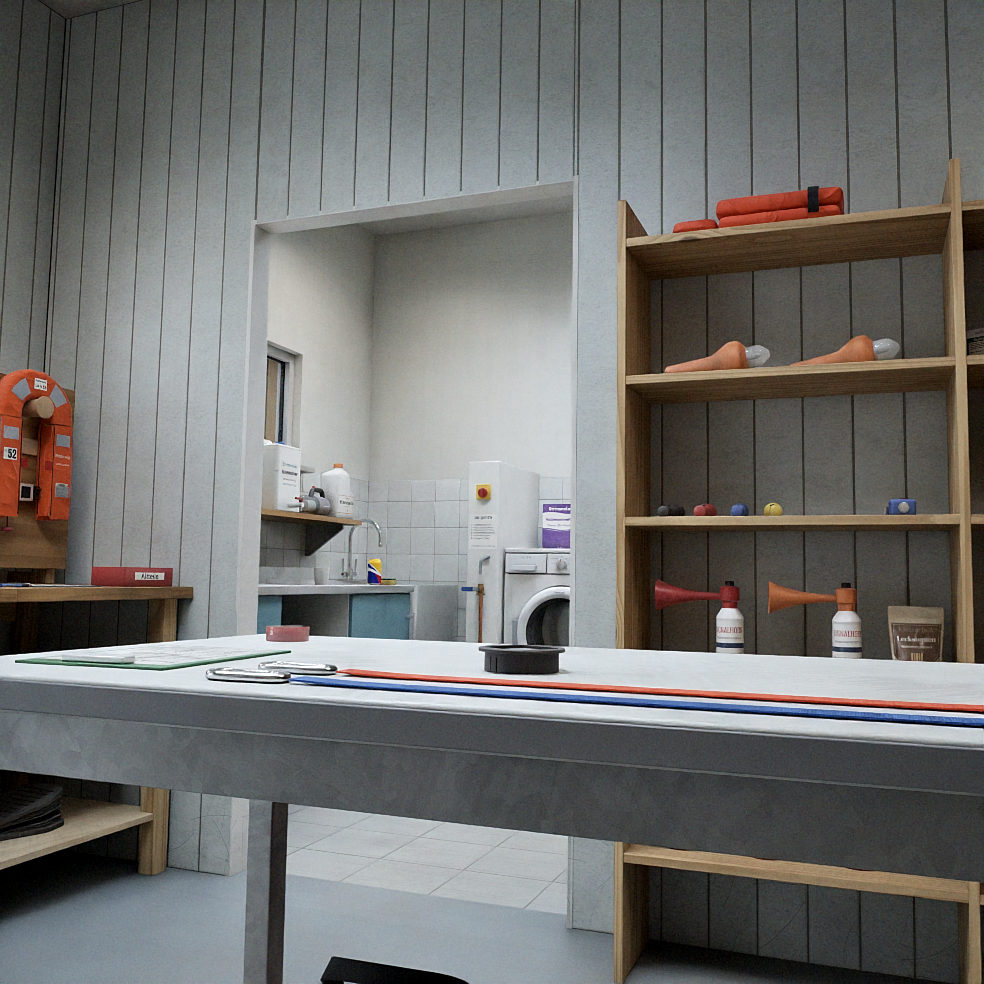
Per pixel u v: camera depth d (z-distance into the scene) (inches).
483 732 25.93
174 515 127.10
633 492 96.94
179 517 126.79
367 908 108.83
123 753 32.09
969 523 82.50
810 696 28.73
